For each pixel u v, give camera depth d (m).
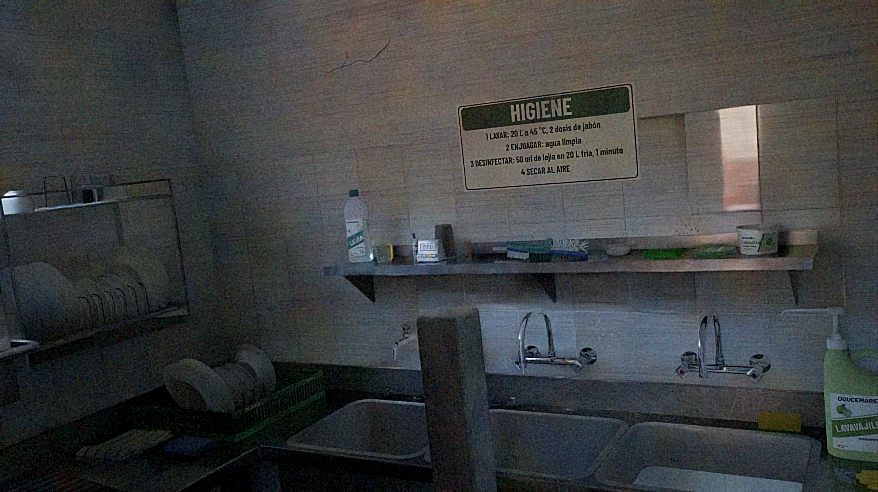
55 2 2.806
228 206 3.317
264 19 3.075
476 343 0.475
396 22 2.797
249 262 3.310
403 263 2.732
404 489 2.352
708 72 2.323
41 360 2.498
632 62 2.423
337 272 2.823
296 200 3.137
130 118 3.060
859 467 2.031
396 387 3.016
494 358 2.815
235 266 3.351
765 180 2.291
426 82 2.776
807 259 2.072
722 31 2.288
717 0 2.281
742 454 2.325
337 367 3.138
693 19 2.320
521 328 2.415
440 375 0.467
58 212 2.782
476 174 2.729
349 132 2.967
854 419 2.055
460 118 2.725
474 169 2.730
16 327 2.442
